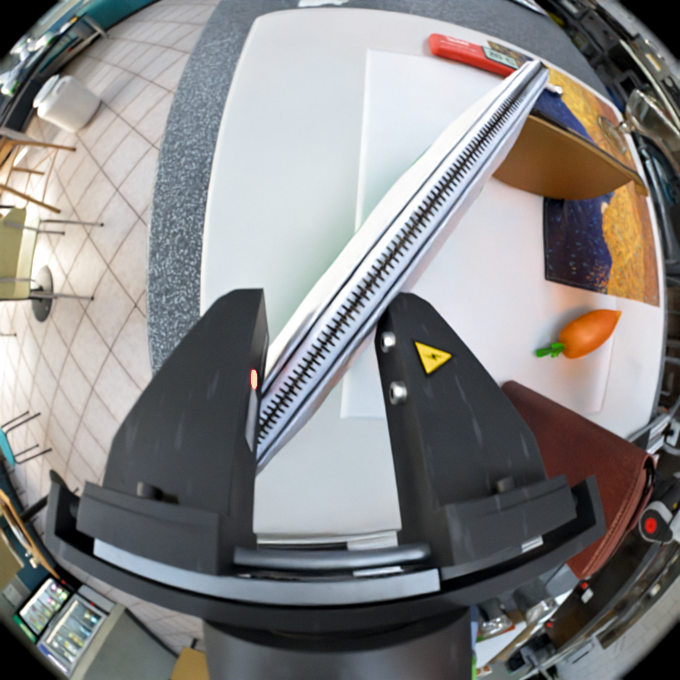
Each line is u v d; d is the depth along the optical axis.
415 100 0.228
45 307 1.144
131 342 1.172
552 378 0.262
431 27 0.205
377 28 0.210
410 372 0.076
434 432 0.064
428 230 0.085
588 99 0.205
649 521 0.138
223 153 0.239
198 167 0.256
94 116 0.989
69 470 1.295
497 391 0.074
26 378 1.220
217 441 0.058
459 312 0.255
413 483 0.065
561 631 0.721
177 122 0.247
